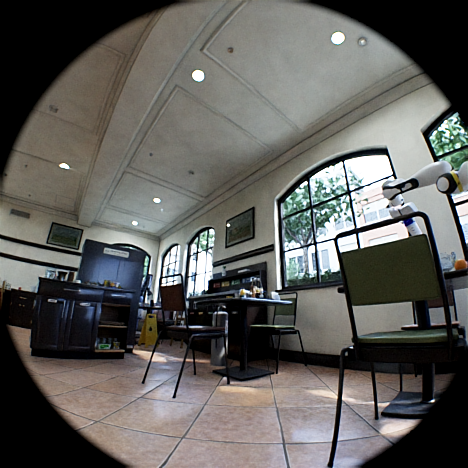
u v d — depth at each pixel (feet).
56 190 15.242
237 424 3.382
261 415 3.756
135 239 23.052
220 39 6.568
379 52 6.485
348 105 8.887
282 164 12.284
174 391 4.562
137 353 9.865
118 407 3.677
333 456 2.122
